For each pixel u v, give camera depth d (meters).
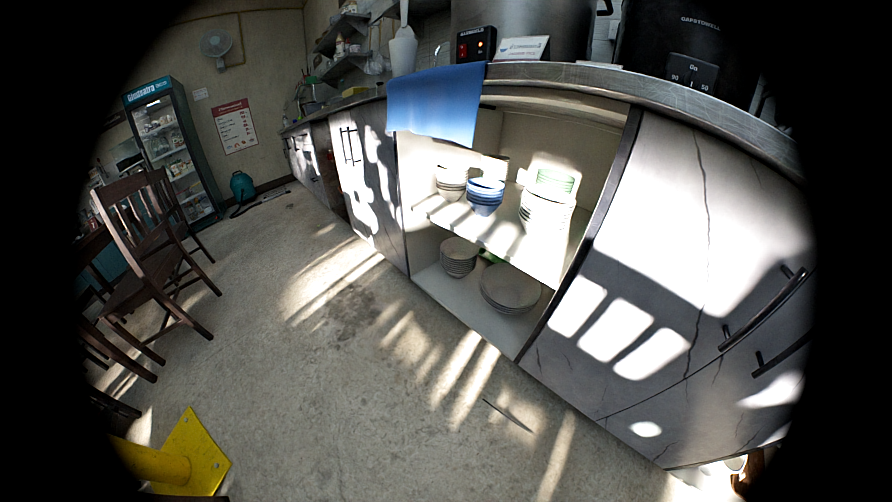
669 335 0.241
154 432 0.273
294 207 1.884
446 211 0.644
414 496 0.403
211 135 1.498
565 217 0.440
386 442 0.520
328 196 1.451
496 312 0.783
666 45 0.133
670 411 0.263
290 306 0.904
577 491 0.377
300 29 1.456
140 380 0.384
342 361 0.721
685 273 0.196
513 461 0.478
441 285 0.888
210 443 0.359
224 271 1.087
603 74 0.143
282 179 2.626
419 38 0.797
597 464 0.427
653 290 0.246
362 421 0.563
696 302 0.191
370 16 0.857
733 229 0.122
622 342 0.323
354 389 0.644
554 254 0.486
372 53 1.078
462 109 0.300
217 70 1.084
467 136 0.326
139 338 0.540
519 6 0.209
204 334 0.646
